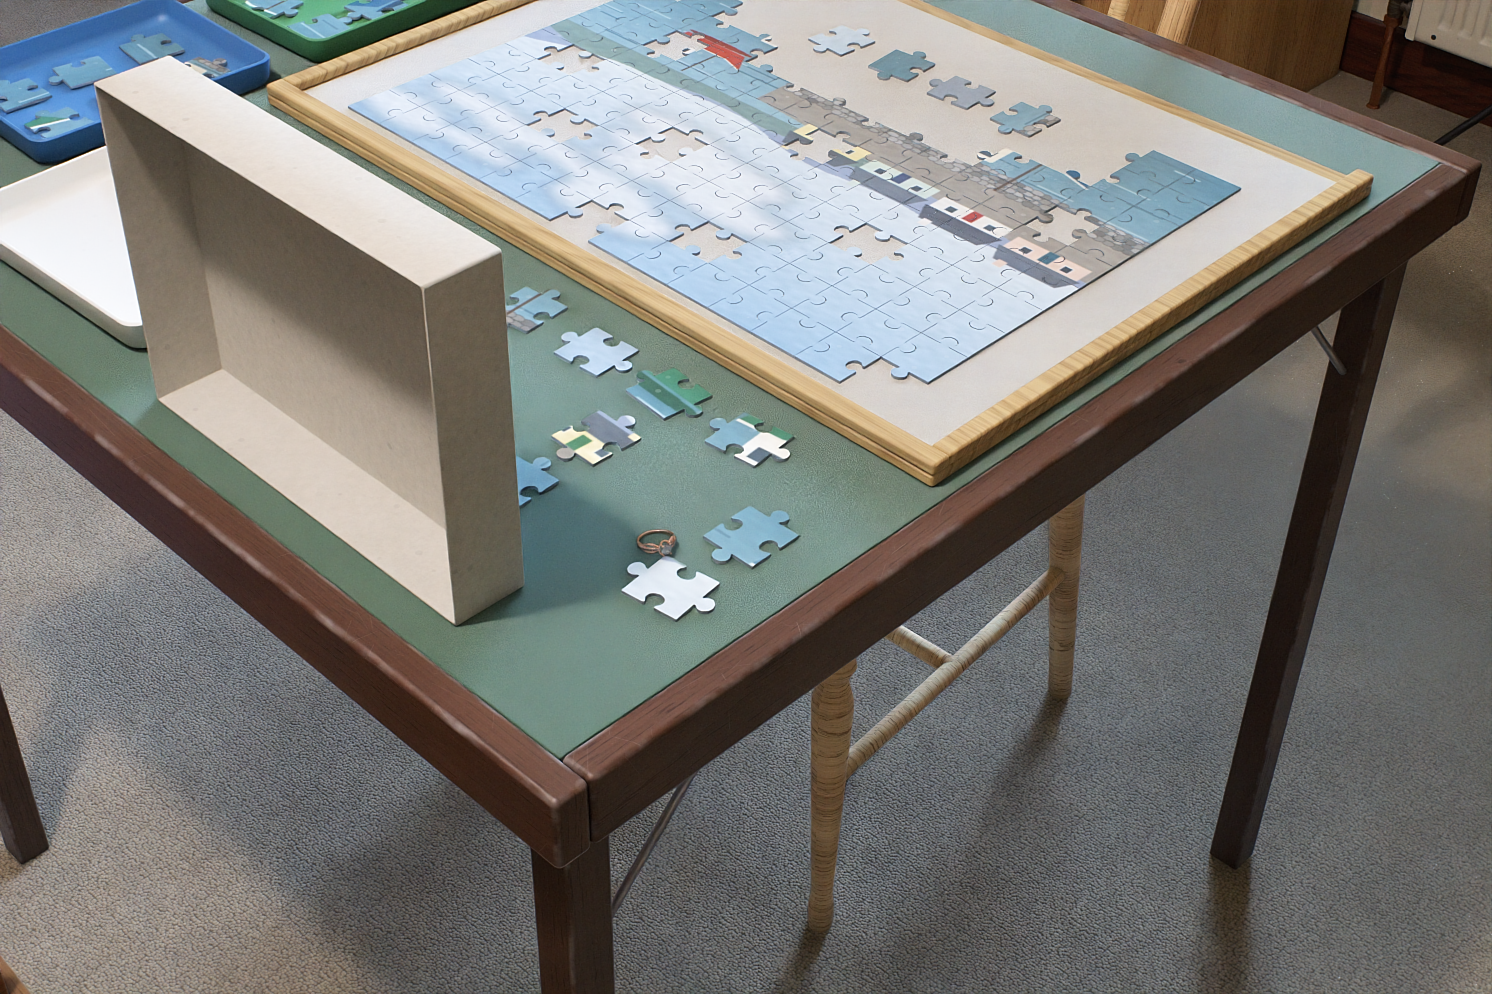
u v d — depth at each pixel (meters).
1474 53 2.802
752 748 1.927
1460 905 1.788
